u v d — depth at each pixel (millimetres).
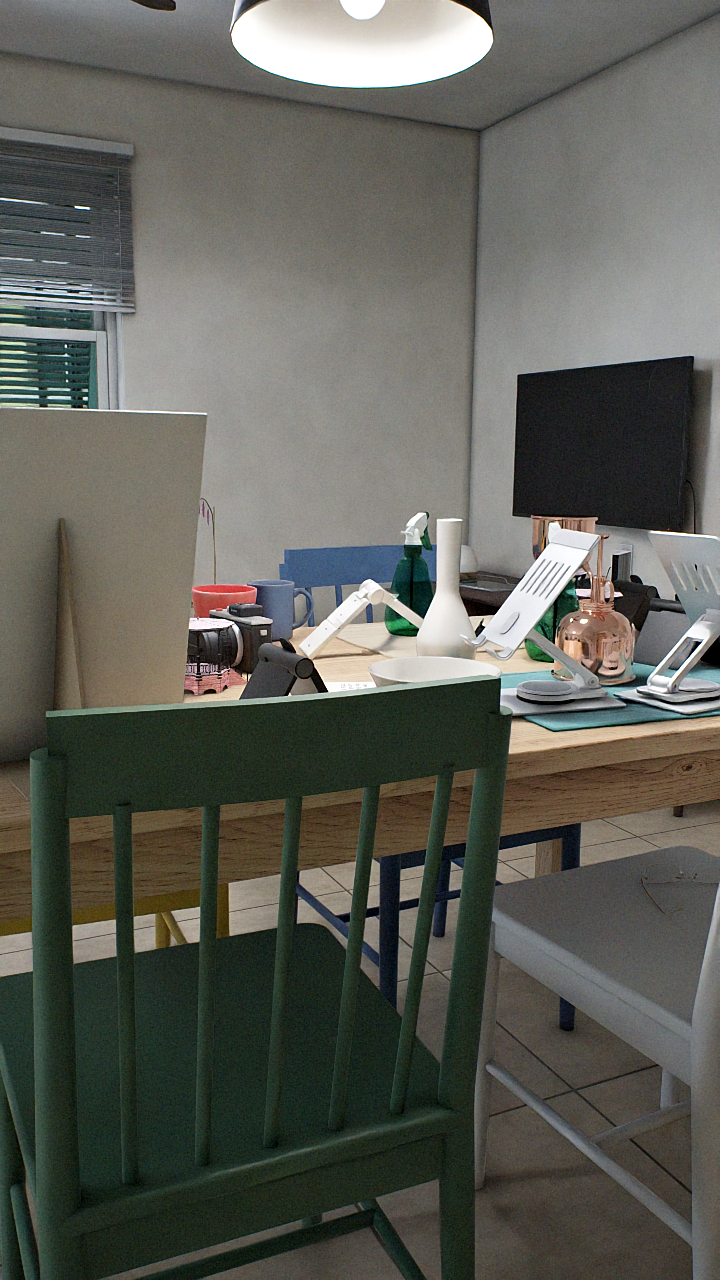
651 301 3670
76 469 988
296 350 4351
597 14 3332
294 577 2066
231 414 4275
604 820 3131
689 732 1233
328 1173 957
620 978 1248
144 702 1126
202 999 854
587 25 3418
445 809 887
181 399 4177
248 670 1513
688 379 3382
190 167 4049
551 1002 2084
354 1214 1203
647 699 1343
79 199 3861
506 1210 1508
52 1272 852
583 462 3883
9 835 908
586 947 1326
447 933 2379
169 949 1308
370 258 4427
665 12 3311
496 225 4489
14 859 953
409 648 1717
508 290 4440
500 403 4549
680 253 3530
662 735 1215
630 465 3652
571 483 3955
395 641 1782
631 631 1464
